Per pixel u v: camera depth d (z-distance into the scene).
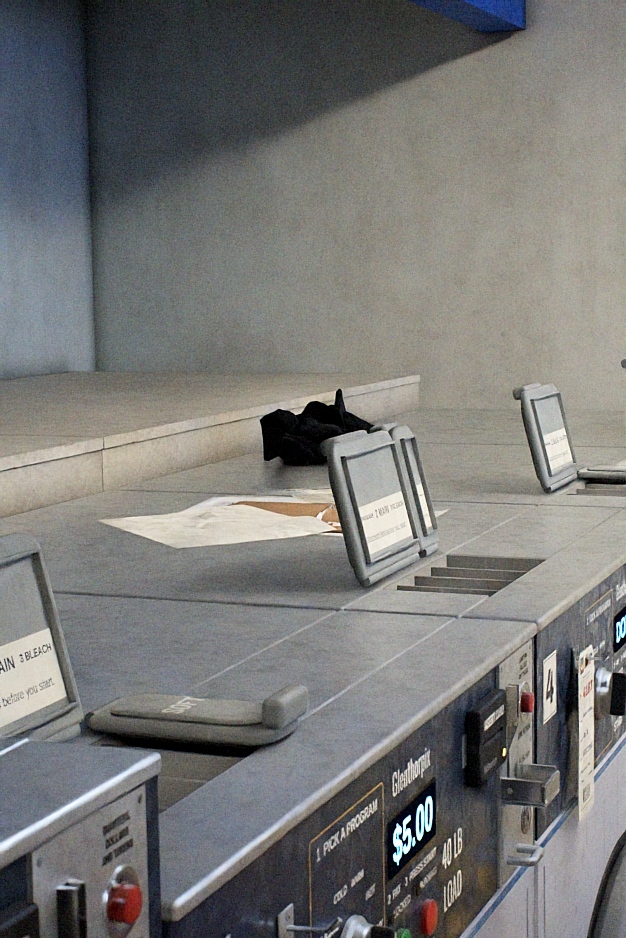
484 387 4.147
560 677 1.719
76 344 4.435
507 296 4.101
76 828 0.814
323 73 4.207
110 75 4.419
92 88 4.442
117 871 0.850
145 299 4.454
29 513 2.400
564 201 4.025
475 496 2.495
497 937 1.525
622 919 1.883
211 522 2.247
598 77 3.964
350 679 1.402
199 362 4.418
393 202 4.179
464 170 4.105
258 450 3.201
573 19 3.970
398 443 1.962
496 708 1.457
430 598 1.737
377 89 4.161
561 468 2.579
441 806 1.360
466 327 4.147
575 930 1.811
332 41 4.189
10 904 0.766
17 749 0.901
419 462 2.001
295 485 2.657
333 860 1.141
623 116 3.953
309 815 1.098
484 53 4.055
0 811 0.798
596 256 4.012
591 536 2.112
